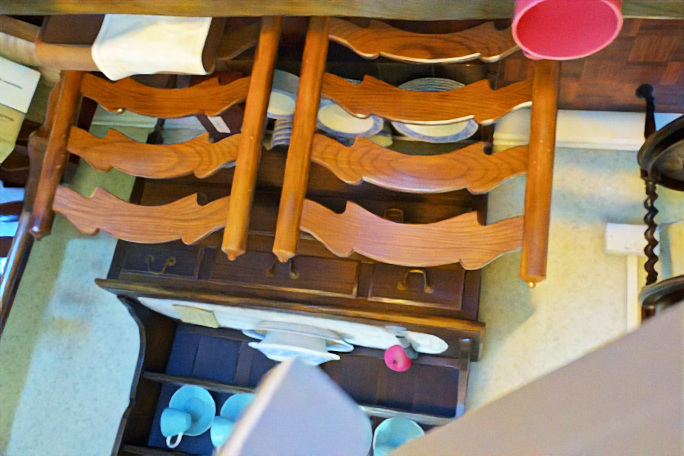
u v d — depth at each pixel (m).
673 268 1.876
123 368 2.100
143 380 1.900
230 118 2.017
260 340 2.001
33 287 2.284
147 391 1.928
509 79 2.006
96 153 1.042
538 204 0.830
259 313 1.683
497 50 0.920
